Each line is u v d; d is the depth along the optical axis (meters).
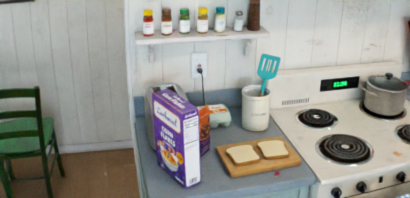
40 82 2.672
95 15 2.694
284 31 1.966
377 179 1.635
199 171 1.398
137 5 1.654
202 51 1.841
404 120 2.000
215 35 1.714
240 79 1.964
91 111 2.910
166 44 1.764
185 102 1.348
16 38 2.496
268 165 1.524
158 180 1.398
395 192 1.708
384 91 1.956
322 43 2.071
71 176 2.673
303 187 1.571
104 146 3.035
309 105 2.076
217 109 1.793
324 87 2.079
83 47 2.731
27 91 1.987
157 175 1.424
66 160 2.836
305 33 2.014
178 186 1.383
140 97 1.779
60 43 2.650
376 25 2.161
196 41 1.689
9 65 2.532
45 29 2.570
